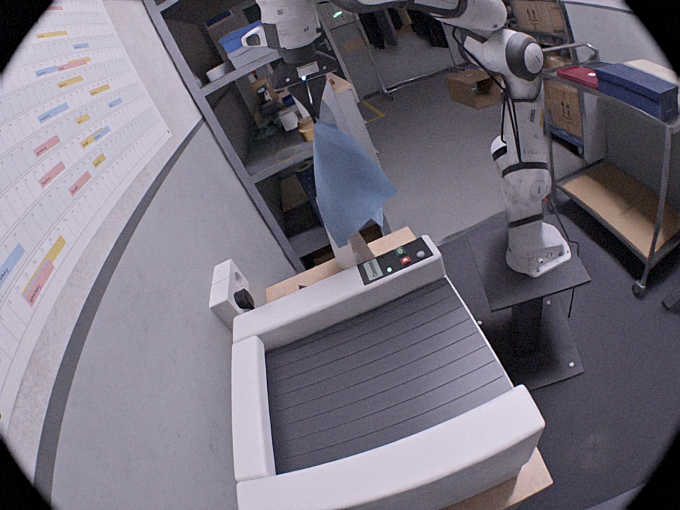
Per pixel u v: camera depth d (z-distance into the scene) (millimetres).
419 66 4613
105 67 533
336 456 401
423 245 563
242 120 1876
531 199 745
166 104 840
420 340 491
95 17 496
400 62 4543
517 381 1213
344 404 458
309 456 413
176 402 439
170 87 909
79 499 185
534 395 1142
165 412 403
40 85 317
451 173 2515
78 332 313
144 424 350
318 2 434
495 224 1941
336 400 469
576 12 1180
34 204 293
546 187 713
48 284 288
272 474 374
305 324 567
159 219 619
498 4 482
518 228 895
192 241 730
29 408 192
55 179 343
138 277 485
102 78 516
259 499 334
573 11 1198
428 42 4393
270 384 532
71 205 370
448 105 3580
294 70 525
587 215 1669
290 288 1042
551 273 922
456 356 448
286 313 569
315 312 556
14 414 169
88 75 463
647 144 1216
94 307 359
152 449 337
